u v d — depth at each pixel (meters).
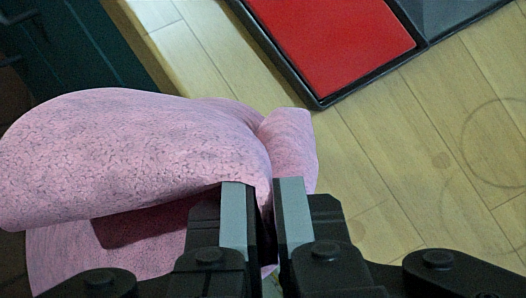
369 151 0.487
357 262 0.161
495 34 0.512
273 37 0.463
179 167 0.204
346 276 0.156
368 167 0.486
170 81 0.465
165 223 0.258
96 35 0.681
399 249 0.488
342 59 0.471
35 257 0.369
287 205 0.188
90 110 0.230
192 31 0.465
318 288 0.153
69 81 0.918
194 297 0.144
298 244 0.172
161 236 0.253
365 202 0.484
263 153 0.214
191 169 0.203
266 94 0.474
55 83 1.008
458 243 0.497
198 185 0.204
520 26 0.516
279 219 0.182
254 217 0.184
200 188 0.206
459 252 0.162
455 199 0.499
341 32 0.472
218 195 0.256
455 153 0.500
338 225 0.186
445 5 0.501
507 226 0.506
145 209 0.279
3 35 1.134
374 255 0.484
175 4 0.464
